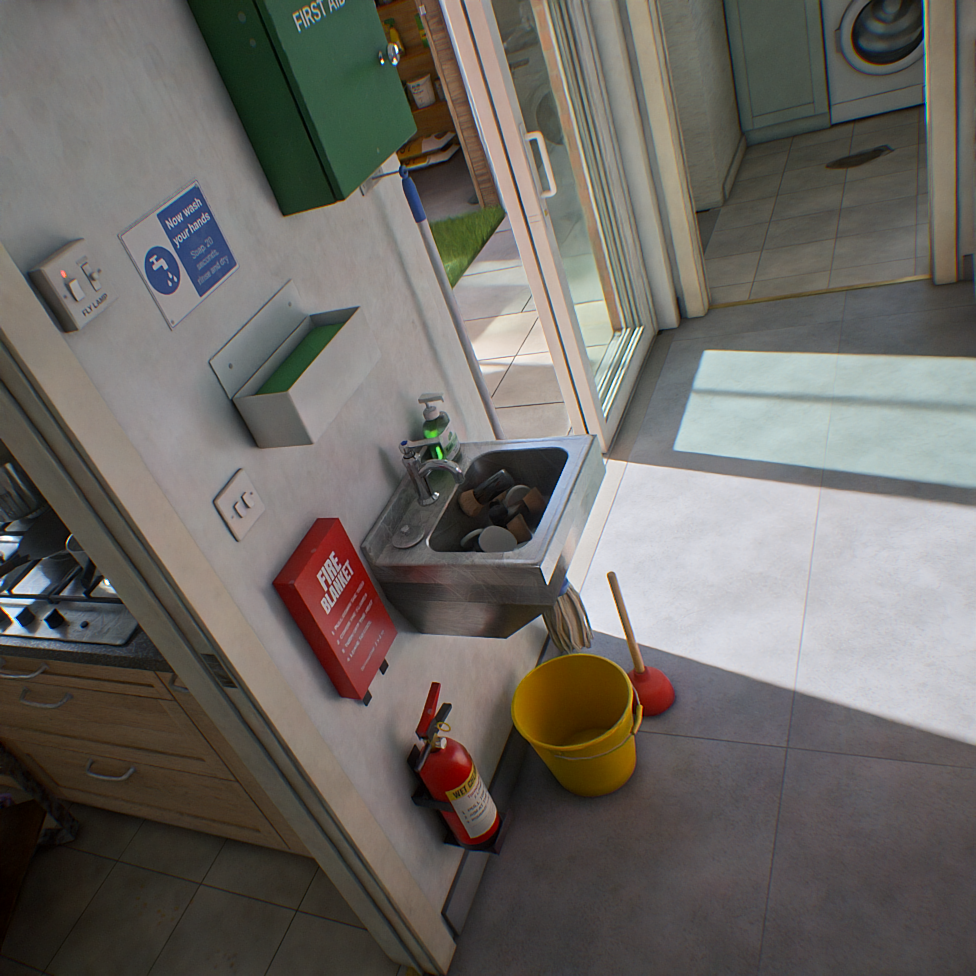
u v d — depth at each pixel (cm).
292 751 150.0
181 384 131.0
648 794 210.8
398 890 178.1
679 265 366.5
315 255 159.5
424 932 186.7
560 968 186.6
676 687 232.1
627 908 191.4
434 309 196.6
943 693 203.6
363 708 170.7
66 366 112.3
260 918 223.2
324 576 152.6
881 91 466.2
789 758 204.9
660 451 314.1
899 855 179.7
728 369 338.8
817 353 325.8
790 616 236.6
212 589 134.1
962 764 189.4
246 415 140.6
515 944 194.2
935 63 287.6
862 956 168.0
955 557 232.1
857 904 175.4
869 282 350.0
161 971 221.6
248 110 141.0
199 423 134.1
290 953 212.5
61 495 123.2
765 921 179.1
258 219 146.3
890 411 286.2
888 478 263.2
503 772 220.9
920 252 354.1
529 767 229.2
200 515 134.0
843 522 256.0
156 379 126.9
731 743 213.4
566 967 186.4
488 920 200.8
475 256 530.5
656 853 198.7
